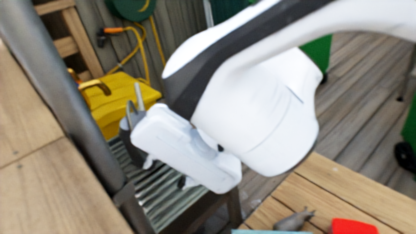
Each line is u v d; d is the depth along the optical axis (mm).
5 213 266
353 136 1698
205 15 2508
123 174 455
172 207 962
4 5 265
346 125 1795
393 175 1407
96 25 1875
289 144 243
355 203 685
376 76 2242
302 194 733
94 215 247
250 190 1478
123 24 2007
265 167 260
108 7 1846
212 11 2508
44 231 241
